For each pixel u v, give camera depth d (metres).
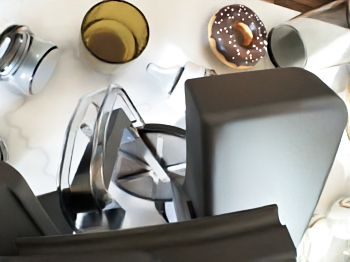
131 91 0.388
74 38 0.359
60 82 0.354
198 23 0.425
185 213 0.069
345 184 0.553
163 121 0.405
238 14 0.402
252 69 0.460
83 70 0.365
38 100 0.344
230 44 0.398
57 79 0.352
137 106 0.391
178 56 0.413
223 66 0.440
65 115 0.357
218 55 0.416
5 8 0.324
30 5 0.336
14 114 0.333
